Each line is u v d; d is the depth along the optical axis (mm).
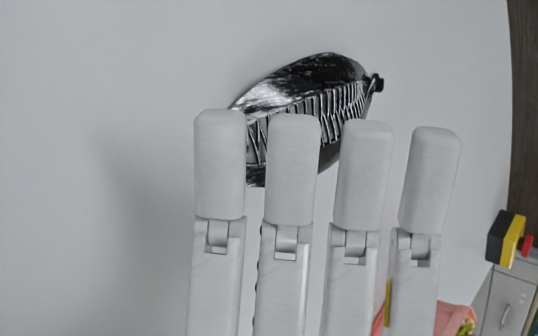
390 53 286
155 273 192
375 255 116
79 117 149
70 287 161
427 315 111
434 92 350
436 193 108
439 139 103
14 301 142
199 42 179
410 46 304
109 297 176
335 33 239
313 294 289
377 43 272
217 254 117
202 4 174
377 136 104
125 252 178
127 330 187
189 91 182
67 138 147
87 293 167
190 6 170
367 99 264
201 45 180
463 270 562
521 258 693
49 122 140
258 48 203
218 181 112
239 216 118
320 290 294
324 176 264
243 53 197
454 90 383
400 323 111
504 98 529
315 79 211
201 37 179
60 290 158
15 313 143
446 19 342
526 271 1063
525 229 678
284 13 208
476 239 571
